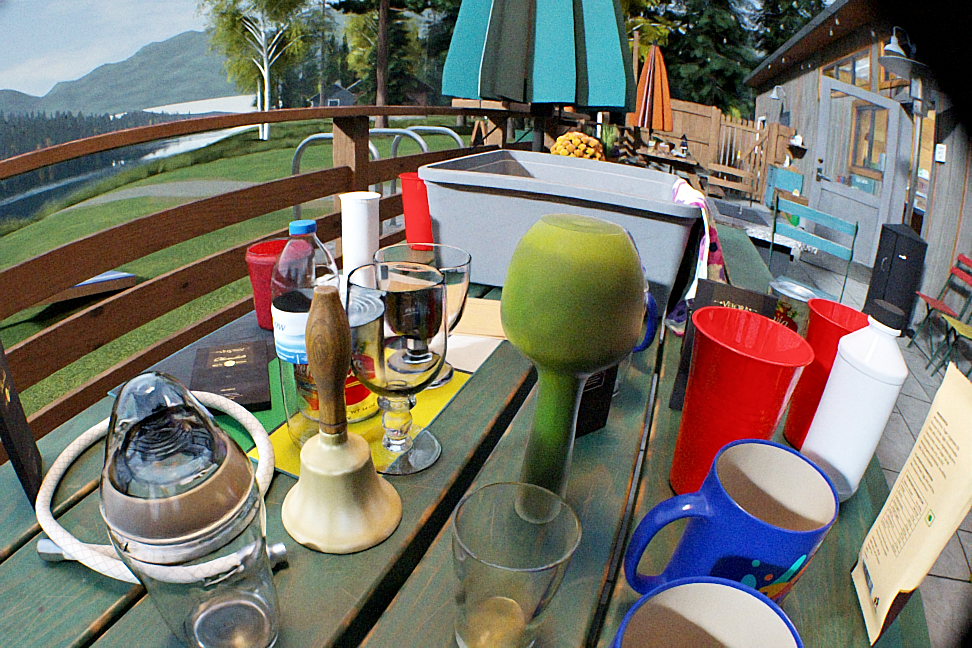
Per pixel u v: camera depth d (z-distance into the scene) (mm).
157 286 1099
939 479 185
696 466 346
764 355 350
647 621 190
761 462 270
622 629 164
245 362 522
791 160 7721
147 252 1044
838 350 322
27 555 282
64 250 838
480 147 2637
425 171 673
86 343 949
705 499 241
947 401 194
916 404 1969
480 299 708
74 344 919
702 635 194
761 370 284
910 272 2611
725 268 986
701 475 345
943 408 196
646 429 1783
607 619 279
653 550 325
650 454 421
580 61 1510
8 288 737
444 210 712
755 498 280
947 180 2374
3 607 237
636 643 199
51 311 2704
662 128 6850
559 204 647
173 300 1156
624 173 1006
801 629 249
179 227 1109
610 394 437
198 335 1264
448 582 306
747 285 880
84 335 939
